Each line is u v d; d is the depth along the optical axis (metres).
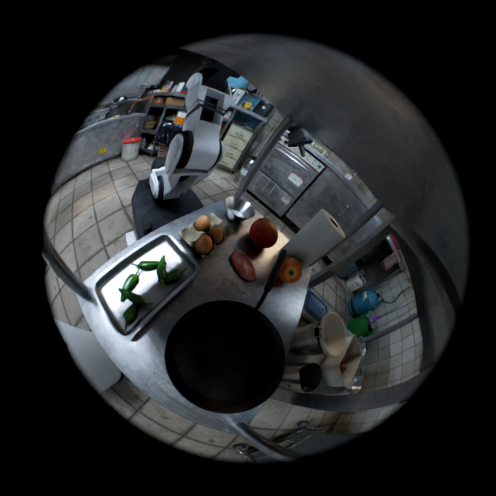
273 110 1.263
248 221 0.516
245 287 0.339
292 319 0.349
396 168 0.095
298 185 1.276
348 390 0.308
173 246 0.284
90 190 0.401
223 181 1.496
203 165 0.383
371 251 1.684
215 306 0.244
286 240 0.582
